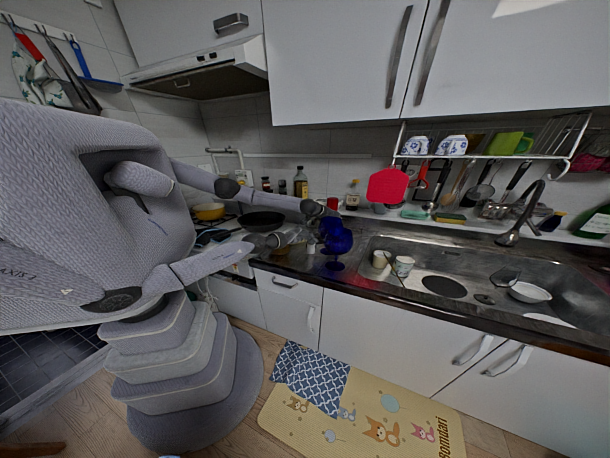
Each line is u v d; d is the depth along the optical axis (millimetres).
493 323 476
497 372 571
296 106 670
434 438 785
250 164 1218
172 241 473
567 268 700
